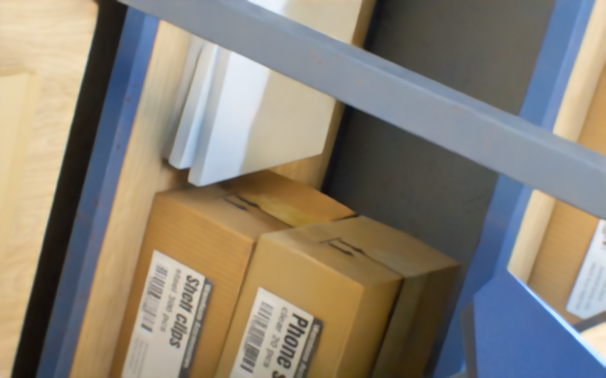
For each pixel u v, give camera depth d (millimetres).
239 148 1798
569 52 1427
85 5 1434
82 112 1859
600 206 1186
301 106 1865
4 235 1431
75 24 1434
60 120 1469
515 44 1948
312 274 1693
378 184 2069
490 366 122
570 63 1438
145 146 1746
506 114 1248
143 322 1817
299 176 2023
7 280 1499
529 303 125
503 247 1480
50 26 1409
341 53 1289
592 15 1433
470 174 1999
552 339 117
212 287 1760
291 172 2004
